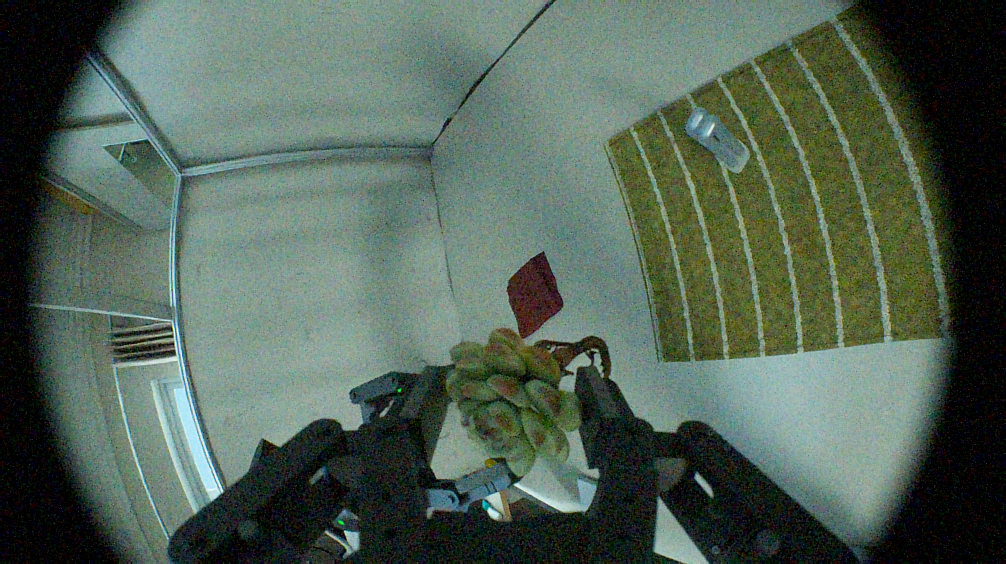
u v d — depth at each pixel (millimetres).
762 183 230
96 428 513
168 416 801
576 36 396
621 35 328
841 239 160
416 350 860
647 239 382
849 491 134
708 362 321
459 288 892
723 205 280
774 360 240
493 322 759
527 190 584
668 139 322
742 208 259
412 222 910
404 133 828
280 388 636
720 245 292
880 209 121
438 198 936
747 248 262
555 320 570
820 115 150
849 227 151
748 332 268
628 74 345
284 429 616
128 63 196
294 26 324
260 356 620
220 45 277
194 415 460
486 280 759
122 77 207
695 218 316
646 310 402
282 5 273
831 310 176
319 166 772
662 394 385
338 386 718
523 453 99
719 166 272
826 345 180
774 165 212
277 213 695
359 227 822
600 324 479
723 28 204
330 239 768
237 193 635
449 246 911
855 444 140
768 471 227
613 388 102
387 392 184
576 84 429
